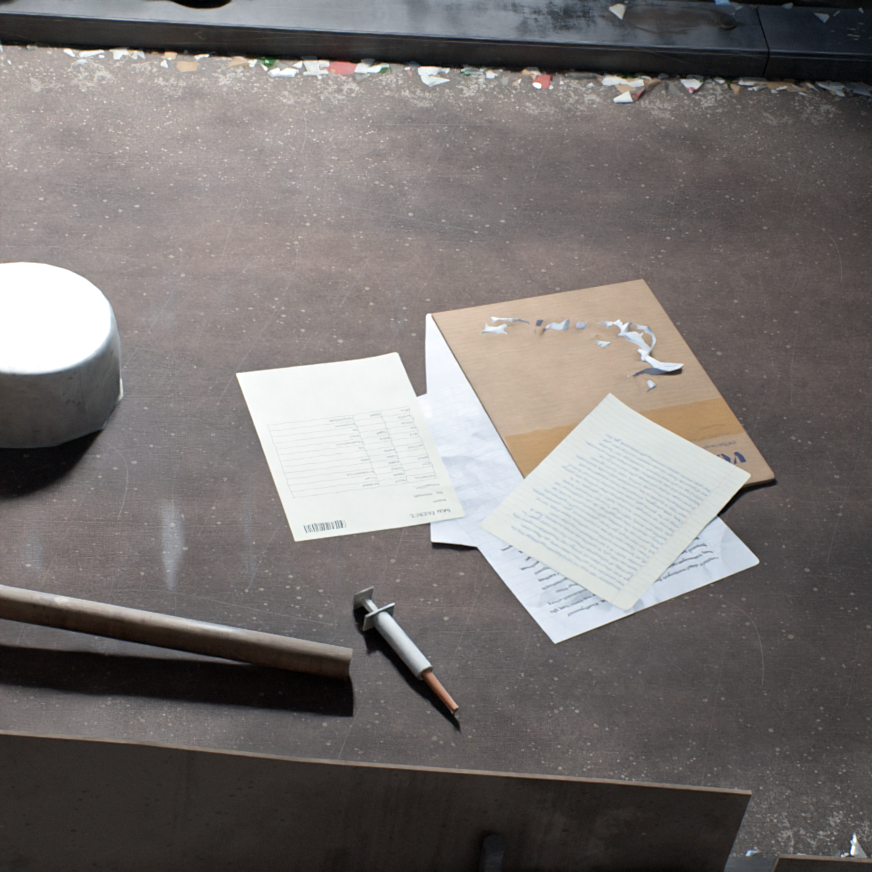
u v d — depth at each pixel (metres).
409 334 2.201
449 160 2.402
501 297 2.254
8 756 1.401
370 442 2.089
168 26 2.465
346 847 1.496
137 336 2.157
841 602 2.011
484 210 2.349
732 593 2.005
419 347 2.189
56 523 1.977
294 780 1.440
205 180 2.334
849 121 2.528
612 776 1.847
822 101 2.550
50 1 2.463
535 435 2.113
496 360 2.181
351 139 2.409
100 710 1.839
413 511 2.032
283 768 1.430
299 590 1.952
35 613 1.859
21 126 2.363
